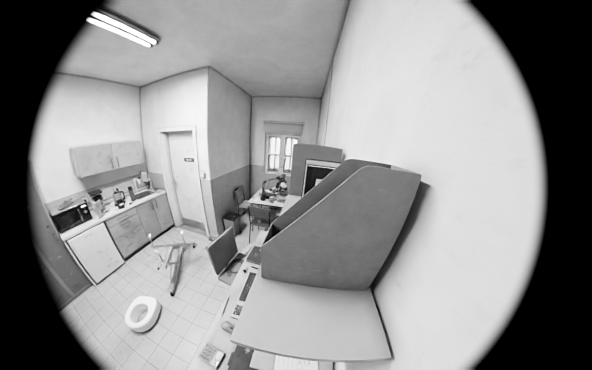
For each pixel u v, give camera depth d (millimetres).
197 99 1683
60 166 783
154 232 2076
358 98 522
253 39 1035
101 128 1274
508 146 57
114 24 379
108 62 797
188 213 2620
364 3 340
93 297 812
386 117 307
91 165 1100
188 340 900
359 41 464
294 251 242
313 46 1108
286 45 1130
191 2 508
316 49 1153
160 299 1204
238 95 2439
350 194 192
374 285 264
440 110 143
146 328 810
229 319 751
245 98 2739
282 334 177
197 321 1111
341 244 222
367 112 430
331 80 1389
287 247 242
